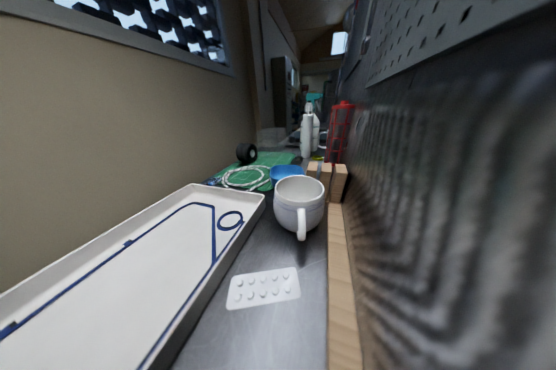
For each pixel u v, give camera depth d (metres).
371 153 0.165
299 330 0.128
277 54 3.843
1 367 0.099
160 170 1.361
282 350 0.117
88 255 0.184
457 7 0.133
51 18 0.669
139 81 1.105
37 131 0.702
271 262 0.188
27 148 0.680
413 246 0.077
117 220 1.088
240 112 2.541
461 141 0.060
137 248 0.207
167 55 1.250
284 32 4.044
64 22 0.711
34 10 0.624
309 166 0.271
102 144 0.956
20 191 0.674
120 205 1.096
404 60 0.229
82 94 0.836
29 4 0.607
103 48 0.888
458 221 0.055
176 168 1.519
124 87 1.024
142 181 1.225
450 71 0.156
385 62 0.312
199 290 0.132
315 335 0.125
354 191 0.205
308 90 7.334
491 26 0.101
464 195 0.054
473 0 0.116
